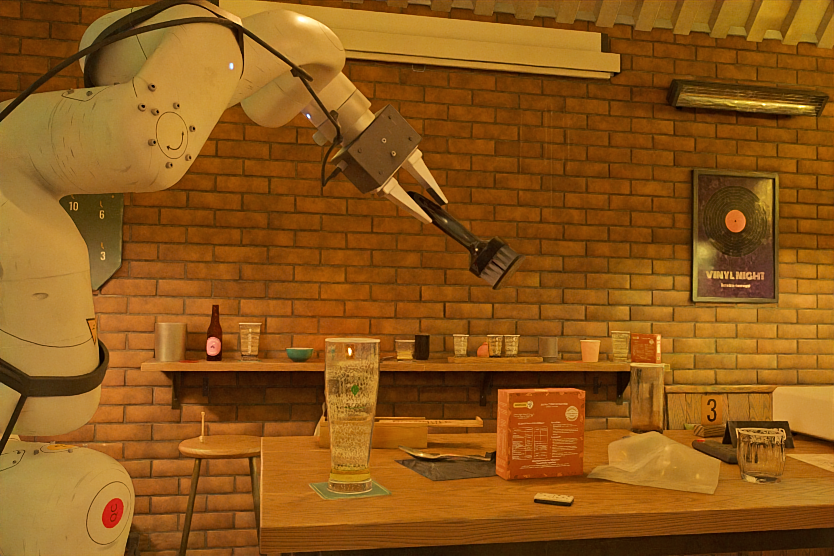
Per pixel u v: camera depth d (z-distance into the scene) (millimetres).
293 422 3291
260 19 815
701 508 983
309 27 854
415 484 1087
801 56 3855
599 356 3578
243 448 2601
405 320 3399
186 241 3229
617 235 3616
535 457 1141
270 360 3157
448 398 3427
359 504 973
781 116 3815
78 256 590
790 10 3748
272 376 3276
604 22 3625
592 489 1076
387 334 3386
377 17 3360
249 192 3284
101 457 618
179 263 3215
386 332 3381
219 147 3264
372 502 984
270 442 1397
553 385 3533
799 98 3697
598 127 3616
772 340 3762
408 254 3412
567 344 3548
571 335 3554
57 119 583
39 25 3137
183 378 3207
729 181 3733
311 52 838
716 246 3707
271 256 3292
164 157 586
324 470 1169
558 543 982
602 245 3600
